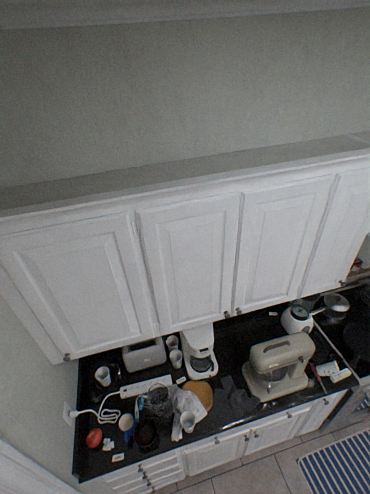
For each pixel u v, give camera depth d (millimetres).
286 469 1922
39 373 1073
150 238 912
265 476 1898
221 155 1126
